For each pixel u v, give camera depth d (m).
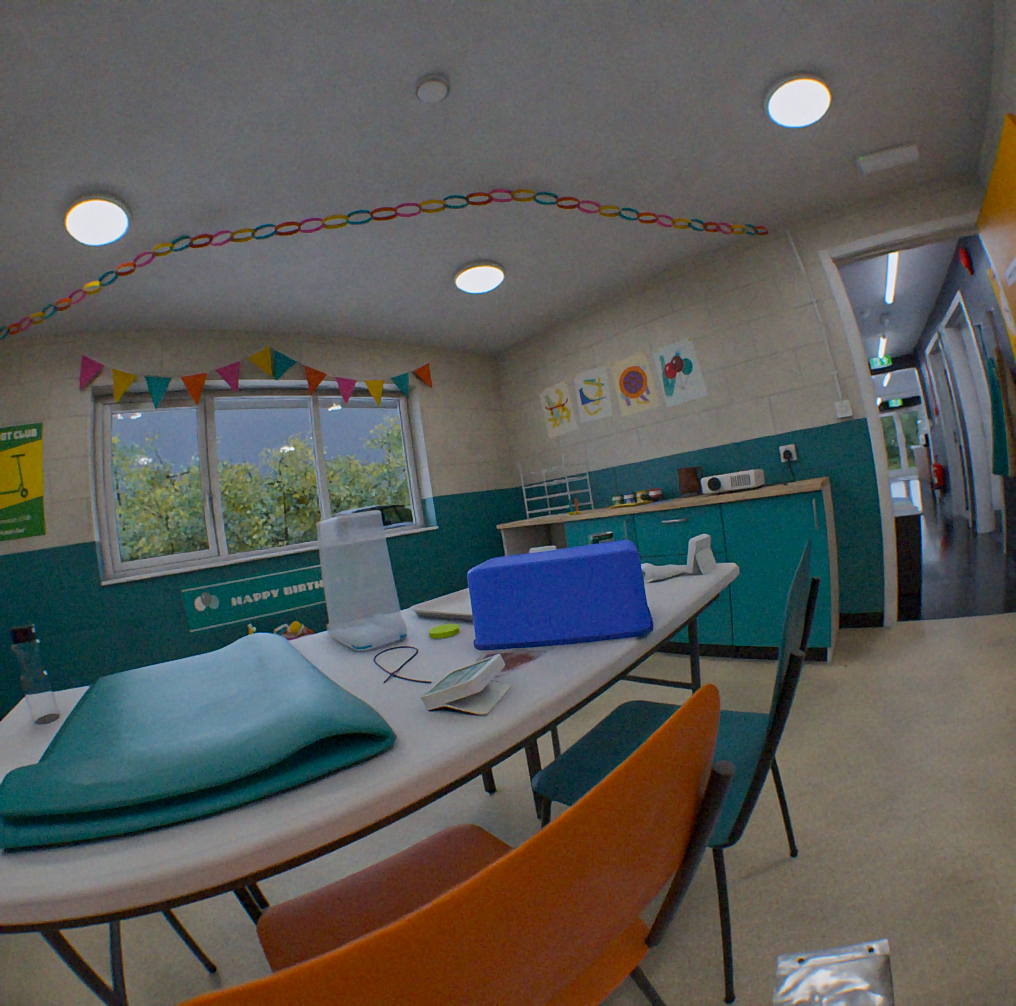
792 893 0.557
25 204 0.594
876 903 0.408
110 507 1.727
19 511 1.236
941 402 3.365
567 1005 0.233
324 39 0.629
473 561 3.231
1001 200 0.619
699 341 2.316
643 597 0.618
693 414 2.423
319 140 1.027
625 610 0.615
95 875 0.136
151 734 0.359
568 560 0.638
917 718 0.922
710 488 2.029
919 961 0.206
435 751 0.369
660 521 2.134
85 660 1.410
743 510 1.802
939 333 2.685
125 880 0.149
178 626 1.807
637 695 1.816
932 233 1.163
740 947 0.472
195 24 0.404
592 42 0.766
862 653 1.518
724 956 0.392
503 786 1.295
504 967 0.125
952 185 0.963
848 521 1.814
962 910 0.239
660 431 2.604
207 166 0.945
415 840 1.036
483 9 0.630
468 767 0.370
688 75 0.869
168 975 0.364
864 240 1.457
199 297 1.703
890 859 0.498
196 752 0.287
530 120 1.117
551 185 1.509
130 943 0.406
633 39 0.742
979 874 0.284
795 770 0.983
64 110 0.397
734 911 0.575
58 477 1.414
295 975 0.069
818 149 1.114
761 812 0.866
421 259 1.959
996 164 0.515
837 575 1.848
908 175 1.076
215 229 1.282
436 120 1.064
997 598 1.330
